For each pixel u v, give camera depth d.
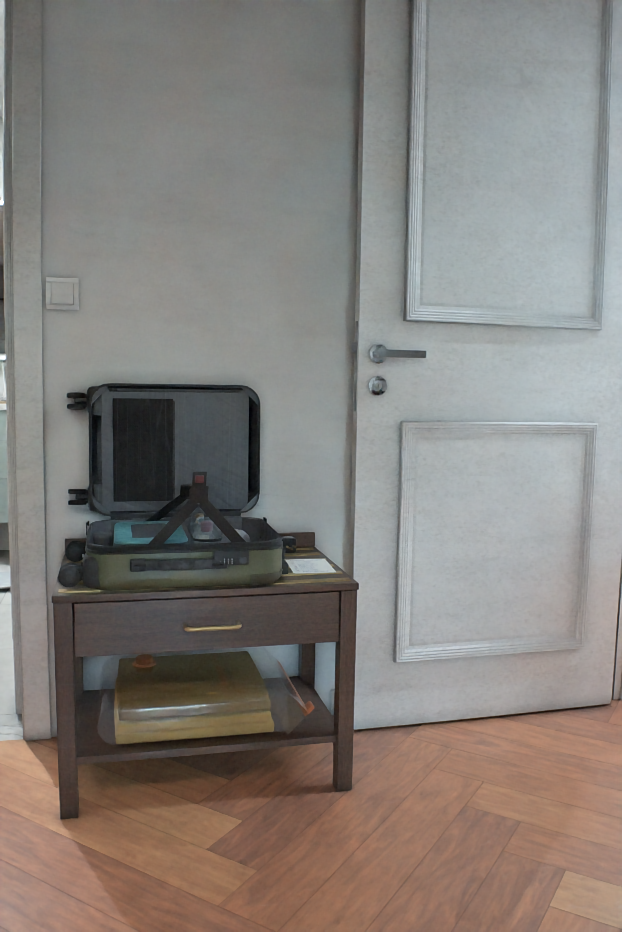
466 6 2.046
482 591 2.239
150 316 2.067
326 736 1.855
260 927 1.378
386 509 2.147
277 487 2.198
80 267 2.011
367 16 1.991
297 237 2.137
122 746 1.779
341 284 2.180
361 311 2.071
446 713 2.259
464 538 2.208
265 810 1.775
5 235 2.086
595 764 2.011
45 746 2.065
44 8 1.922
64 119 1.963
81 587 1.730
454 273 2.117
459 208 2.101
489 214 2.123
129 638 1.707
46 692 2.092
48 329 2.009
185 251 2.070
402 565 2.157
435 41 2.036
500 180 2.121
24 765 1.957
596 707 2.382
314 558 2.055
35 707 2.089
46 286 1.988
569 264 2.196
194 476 1.646
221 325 2.113
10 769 1.933
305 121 2.108
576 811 1.781
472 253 2.124
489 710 2.292
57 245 1.992
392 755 2.057
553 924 1.390
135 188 2.022
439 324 2.127
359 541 2.138
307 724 1.918
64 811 1.712
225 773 1.945
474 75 2.072
